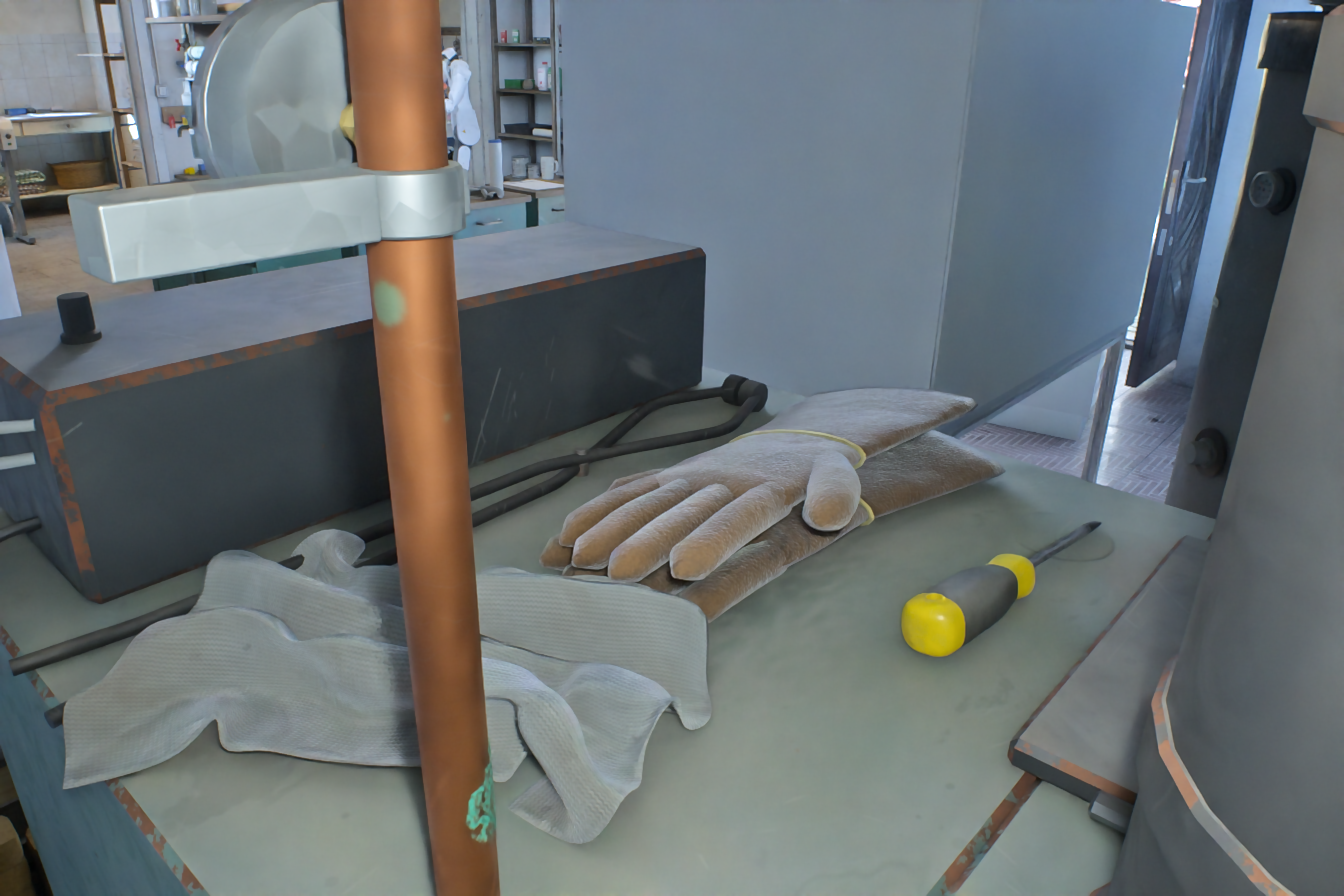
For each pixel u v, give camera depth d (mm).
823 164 1852
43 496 517
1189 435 2015
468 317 650
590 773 365
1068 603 544
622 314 763
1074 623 525
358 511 630
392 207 225
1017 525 631
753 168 1963
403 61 217
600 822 362
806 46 1802
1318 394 172
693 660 464
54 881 694
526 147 8042
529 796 396
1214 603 207
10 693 553
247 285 674
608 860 367
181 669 441
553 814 387
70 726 414
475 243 820
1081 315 2385
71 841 561
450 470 260
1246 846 192
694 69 1990
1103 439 2923
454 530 267
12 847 1653
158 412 511
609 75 2150
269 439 565
